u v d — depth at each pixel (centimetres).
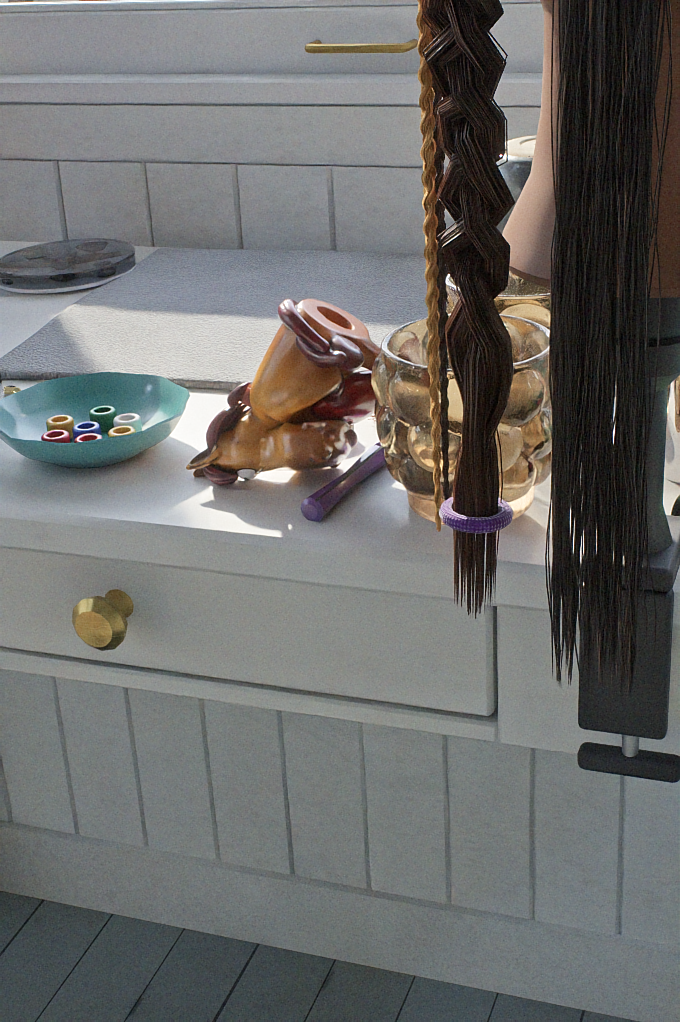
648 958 136.9
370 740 138.5
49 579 80.9
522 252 57.7
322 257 114.3
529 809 135.7
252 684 79.8
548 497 72.9
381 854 143.9
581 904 138.2
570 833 135.2
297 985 147.3
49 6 123.7
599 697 66.4
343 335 72.7
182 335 98.7
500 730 75.0
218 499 74.9
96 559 79.2
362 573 69.3
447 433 66.1
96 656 82.1
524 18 110.8
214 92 117.7
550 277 52.1
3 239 129.1
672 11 51.9
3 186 126.9
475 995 144.7
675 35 52.5
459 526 57.9
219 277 111.2
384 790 140.4
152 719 146.5
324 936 149.6
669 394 72.4
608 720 66.7
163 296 107.3
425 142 57.4
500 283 54.5
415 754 137.4
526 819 136.2
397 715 76.8
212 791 148.3
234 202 120.3
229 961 151.0
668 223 54.5
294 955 151.3
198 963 150.9
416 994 145.3
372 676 76.3
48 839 157.2
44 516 74.6
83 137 122.8
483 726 75.3
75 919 158.1
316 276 110.0
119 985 148.6
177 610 78.8
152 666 81.0
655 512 64.0
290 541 70.3
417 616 73.8
